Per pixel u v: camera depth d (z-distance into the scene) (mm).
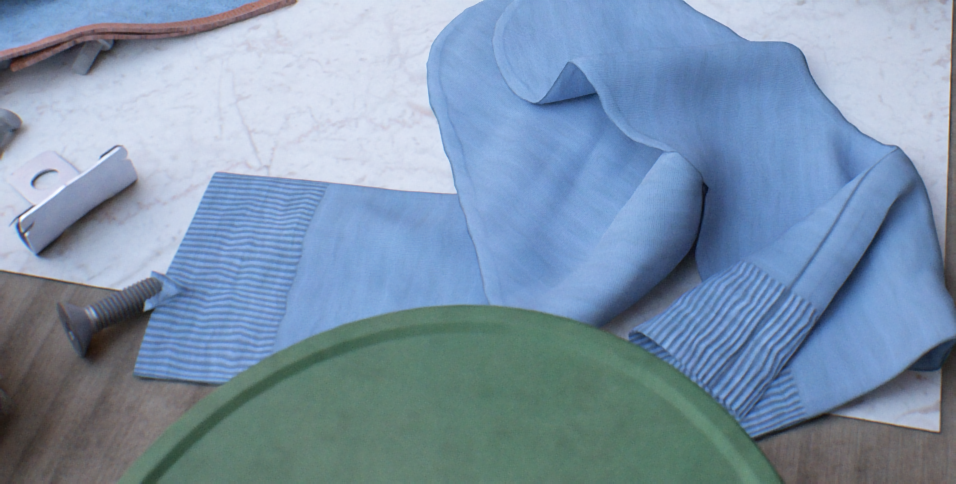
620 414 287
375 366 296
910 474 402
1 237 466
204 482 277
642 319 440
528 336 301
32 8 541
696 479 277
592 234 458
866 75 516
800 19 539
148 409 420
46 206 451
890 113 502
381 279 448
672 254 433
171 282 445
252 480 278
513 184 469
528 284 439
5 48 508
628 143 490
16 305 448
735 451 279
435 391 292
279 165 488
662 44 526
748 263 441
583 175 479
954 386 423
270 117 504
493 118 500
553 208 465
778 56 506
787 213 467
